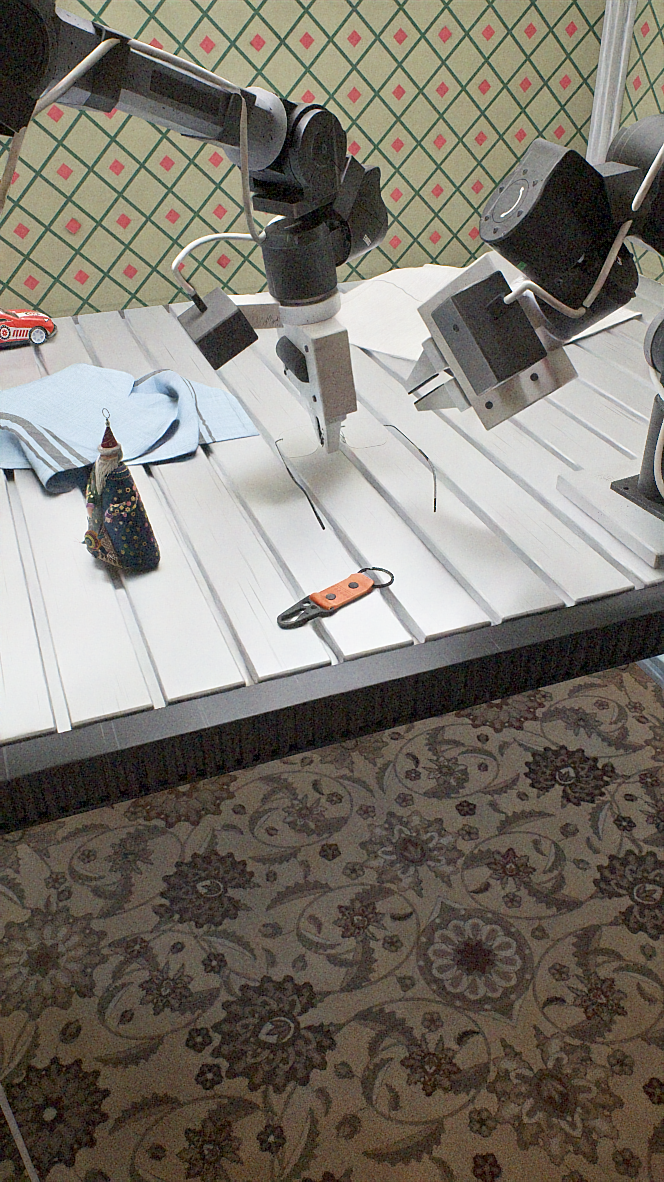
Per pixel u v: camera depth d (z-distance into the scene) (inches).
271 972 49.19
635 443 35.92
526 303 25.89
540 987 48.29
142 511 28.42
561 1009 47.29
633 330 46.38
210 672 24.84
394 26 47.32
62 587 28.23
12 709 23.72
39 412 37.33
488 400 29.07
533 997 47.84
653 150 23.92
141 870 54.70
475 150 52.20
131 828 57.32
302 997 48.00
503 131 52.20
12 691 24.29
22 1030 46.66
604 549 29.77
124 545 28.56
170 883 53.92
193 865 54.96
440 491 32.94
